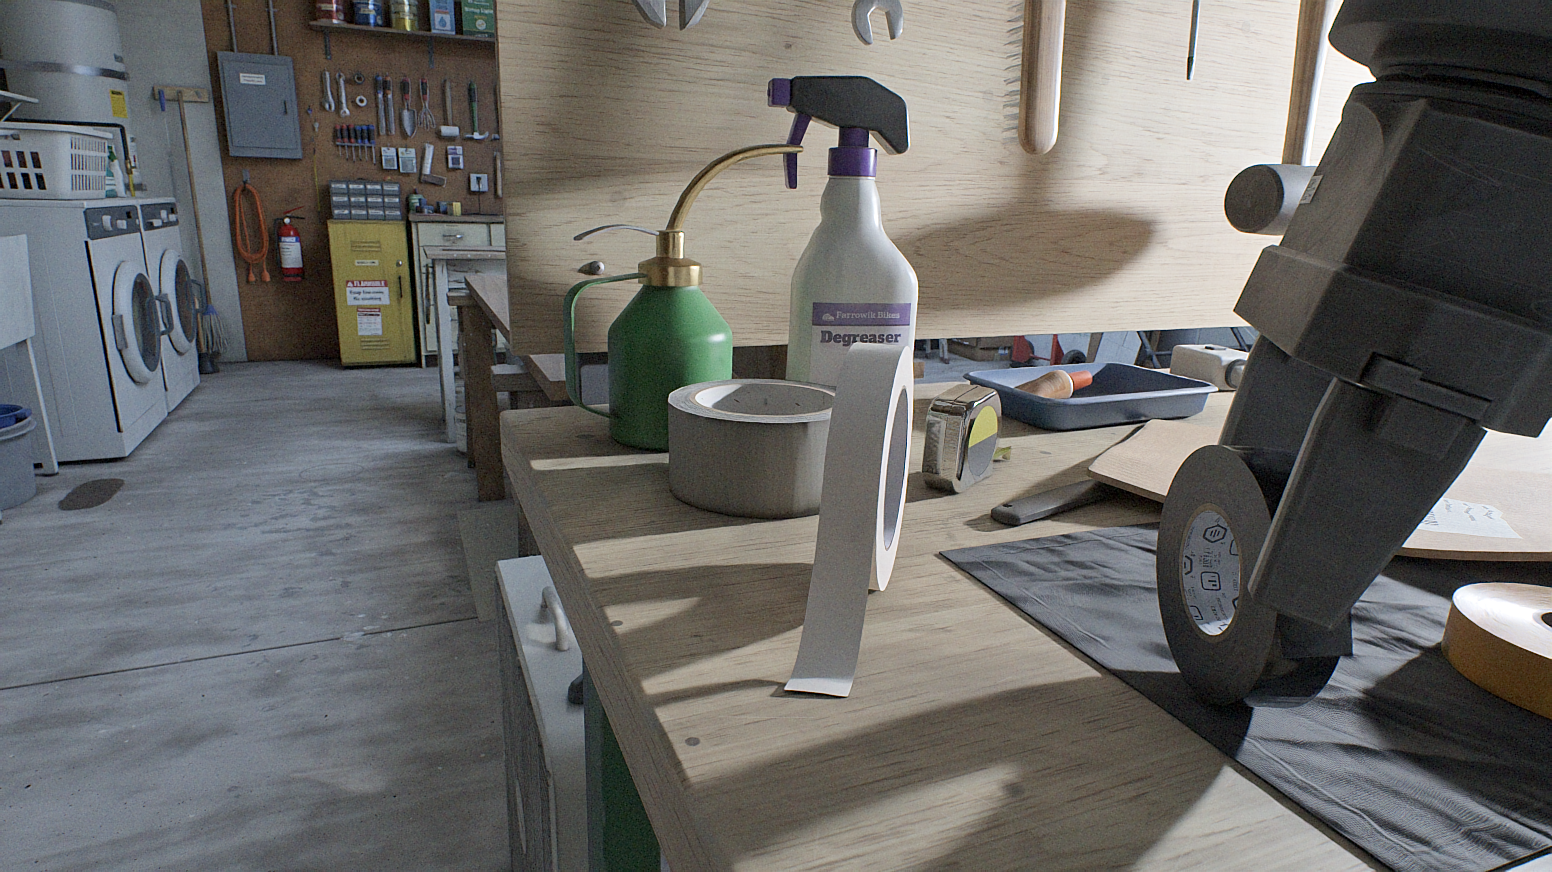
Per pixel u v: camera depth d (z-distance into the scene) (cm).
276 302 524.3
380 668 195.2
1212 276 83.7
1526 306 19.4
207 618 215.1
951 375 551.2
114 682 186.5
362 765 162.2
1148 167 77.3
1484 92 19.8
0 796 151.2
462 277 356.3
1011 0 67.8
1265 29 78.5
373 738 170.3
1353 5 21.8
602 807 62.5
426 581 239.1
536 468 48.5
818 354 59.7
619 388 52.4
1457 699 27.8
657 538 39.1
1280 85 80.9
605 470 48.5
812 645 28.7
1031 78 61.5
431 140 535.1
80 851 139.4
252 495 300.9
